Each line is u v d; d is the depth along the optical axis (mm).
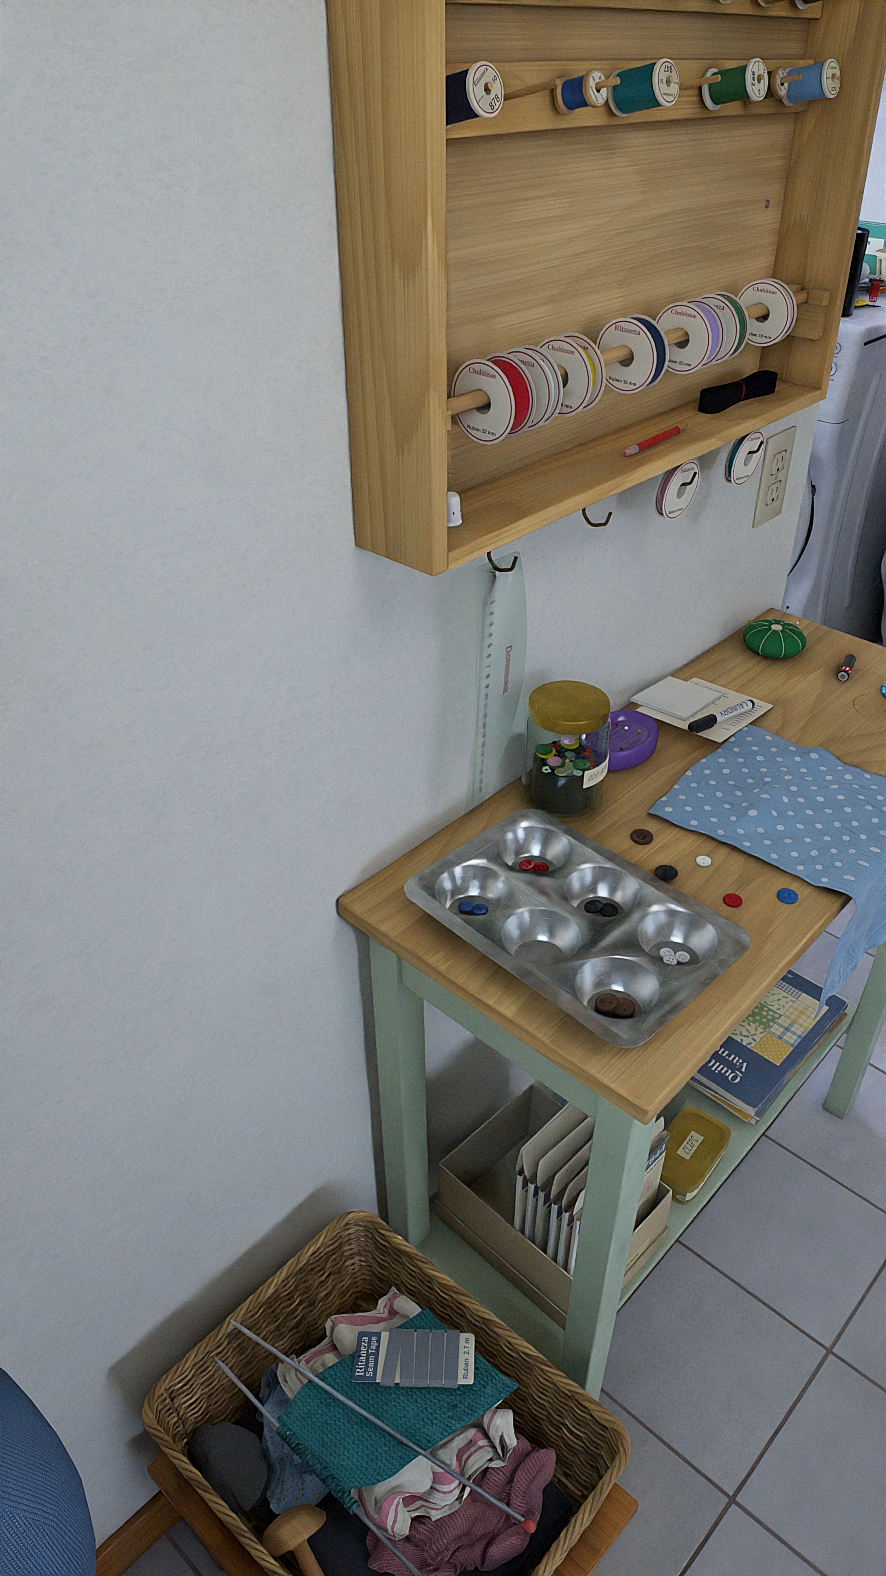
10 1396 496
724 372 1095
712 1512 1246
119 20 522
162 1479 1061
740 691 1265
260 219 632
